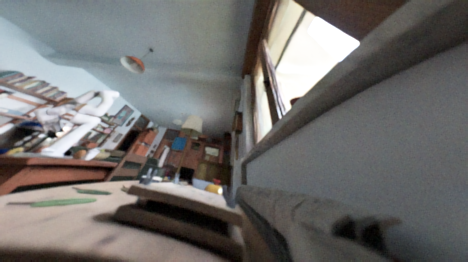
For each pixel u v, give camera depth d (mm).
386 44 149
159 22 1945
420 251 162
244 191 558
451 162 142
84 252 116
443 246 150
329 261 86
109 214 178
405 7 142
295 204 198
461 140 138
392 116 172
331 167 244
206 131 6101
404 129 164
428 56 155
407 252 169
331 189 244
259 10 1244
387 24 150
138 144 5587
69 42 2752
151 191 171
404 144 164
